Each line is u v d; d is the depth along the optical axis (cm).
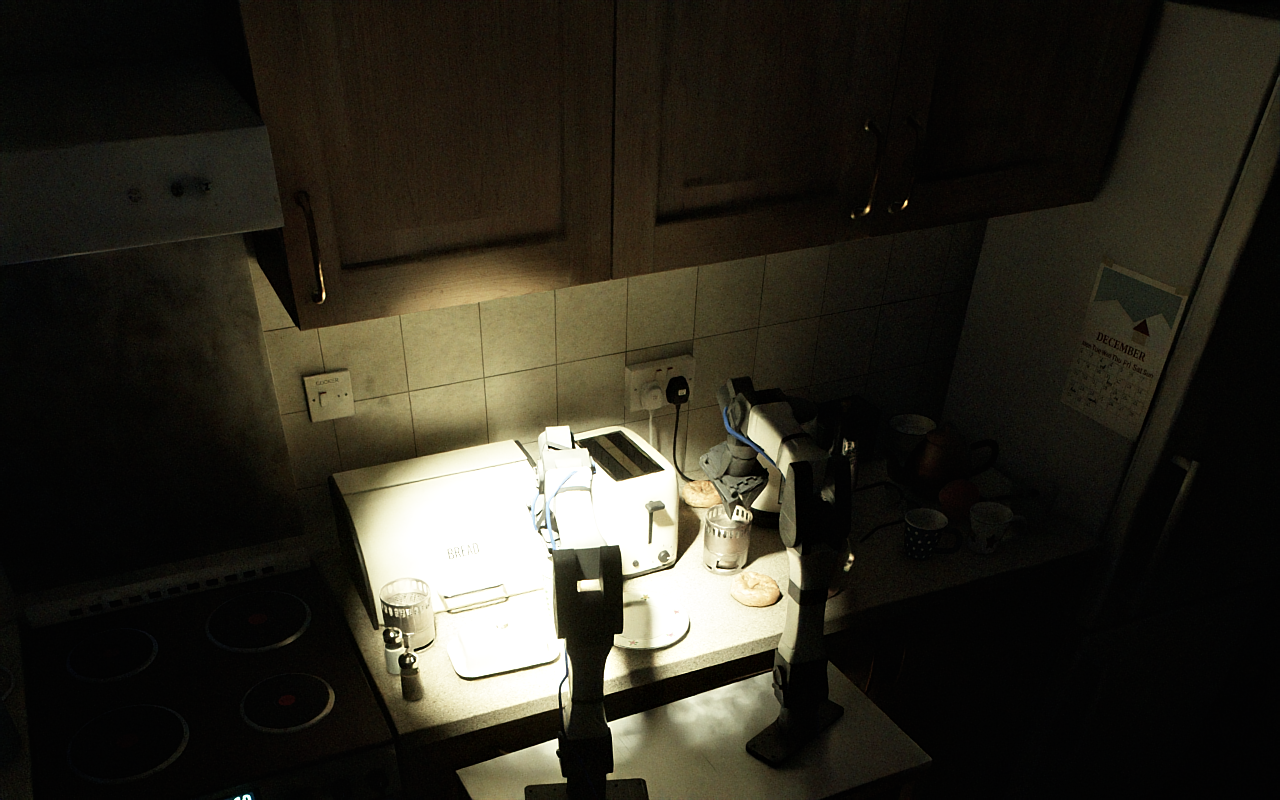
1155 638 239.5
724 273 211.7
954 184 182.3
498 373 207.3
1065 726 249.2
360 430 204.2
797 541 161.7
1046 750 252.9
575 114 152.3
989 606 219.1
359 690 186.3
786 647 175.8
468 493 199.2
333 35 135.7
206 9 153.8
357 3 134.4
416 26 138.3
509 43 143.6
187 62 154.2
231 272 177.6
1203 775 298.3
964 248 229.0
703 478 236.5
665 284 208.5
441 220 154.8
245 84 140.9
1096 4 171.3
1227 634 250.0
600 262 167.7
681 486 234.1
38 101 138.5
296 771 174.1
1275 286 183.1
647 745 184.6
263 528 209.2
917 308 234.4
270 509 207.2
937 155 178.0
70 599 201.2
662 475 198.9
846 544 199.7
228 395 190.3
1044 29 170.7
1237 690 294.9
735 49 154.9
